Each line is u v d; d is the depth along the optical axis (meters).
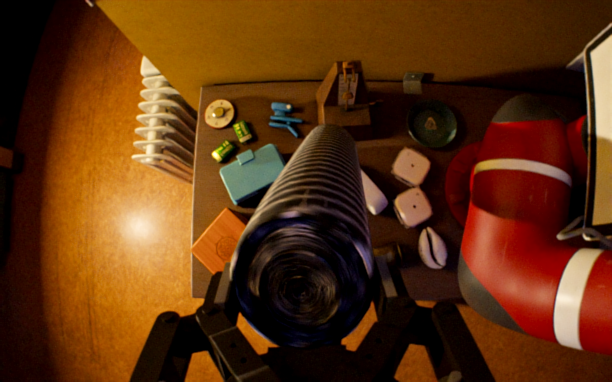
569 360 1.438
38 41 1.783
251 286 0.180
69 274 1.576
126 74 1.709
